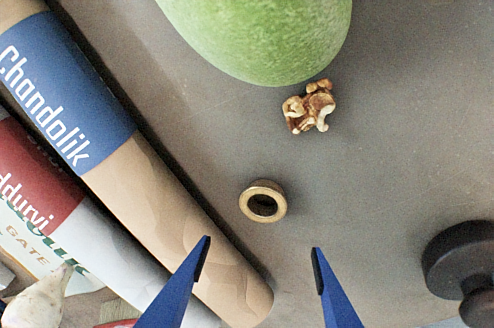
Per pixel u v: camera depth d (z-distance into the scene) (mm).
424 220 208
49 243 480
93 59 191
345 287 262
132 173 185
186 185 232
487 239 181
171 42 176
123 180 182
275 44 100
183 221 204
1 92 222
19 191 211
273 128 193
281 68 111
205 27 98
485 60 145
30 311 386
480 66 147
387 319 280
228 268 223
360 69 164
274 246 249
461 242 189
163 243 200
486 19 135
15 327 372
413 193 198
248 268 242
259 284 245
